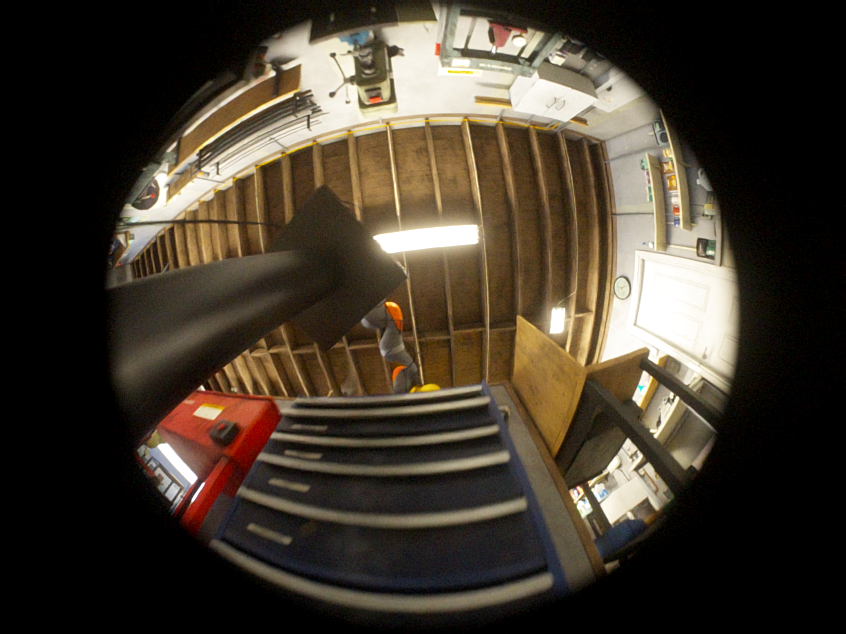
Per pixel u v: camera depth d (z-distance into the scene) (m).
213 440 0.378
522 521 0.243
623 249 1.832
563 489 0.574
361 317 0.539
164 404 0.075
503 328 2.343
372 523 0.259
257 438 0.483
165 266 1.939
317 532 0.243
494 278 2.332
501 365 2.715
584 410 0.607
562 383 0.746
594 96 0.645
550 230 1.971
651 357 1.527
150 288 0.076
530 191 1.991
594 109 0.948
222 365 0.159
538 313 2.484
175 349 0.090
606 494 1.611
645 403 1.473
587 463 0.678
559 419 0.753
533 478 0.678
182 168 0.872
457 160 1.888
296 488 0.337
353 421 0.537
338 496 0.333
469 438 0.471
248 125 0.817
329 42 0.449
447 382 2.774
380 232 2.141
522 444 0.873
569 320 2.336
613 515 1.125
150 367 0.065
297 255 0.333
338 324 0.544
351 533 0.252
